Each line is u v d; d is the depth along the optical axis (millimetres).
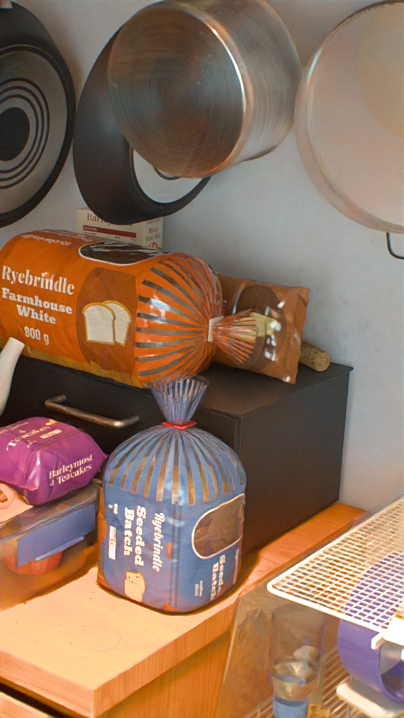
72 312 1272
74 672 1052
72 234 1347
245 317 1242
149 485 1194
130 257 1366
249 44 1072
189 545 1129
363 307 1386
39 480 1135
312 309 1425
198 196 1487
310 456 1352
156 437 1152
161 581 1142
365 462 1425
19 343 1296
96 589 1199
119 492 1149
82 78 1554
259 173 1430
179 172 1139
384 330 1377
